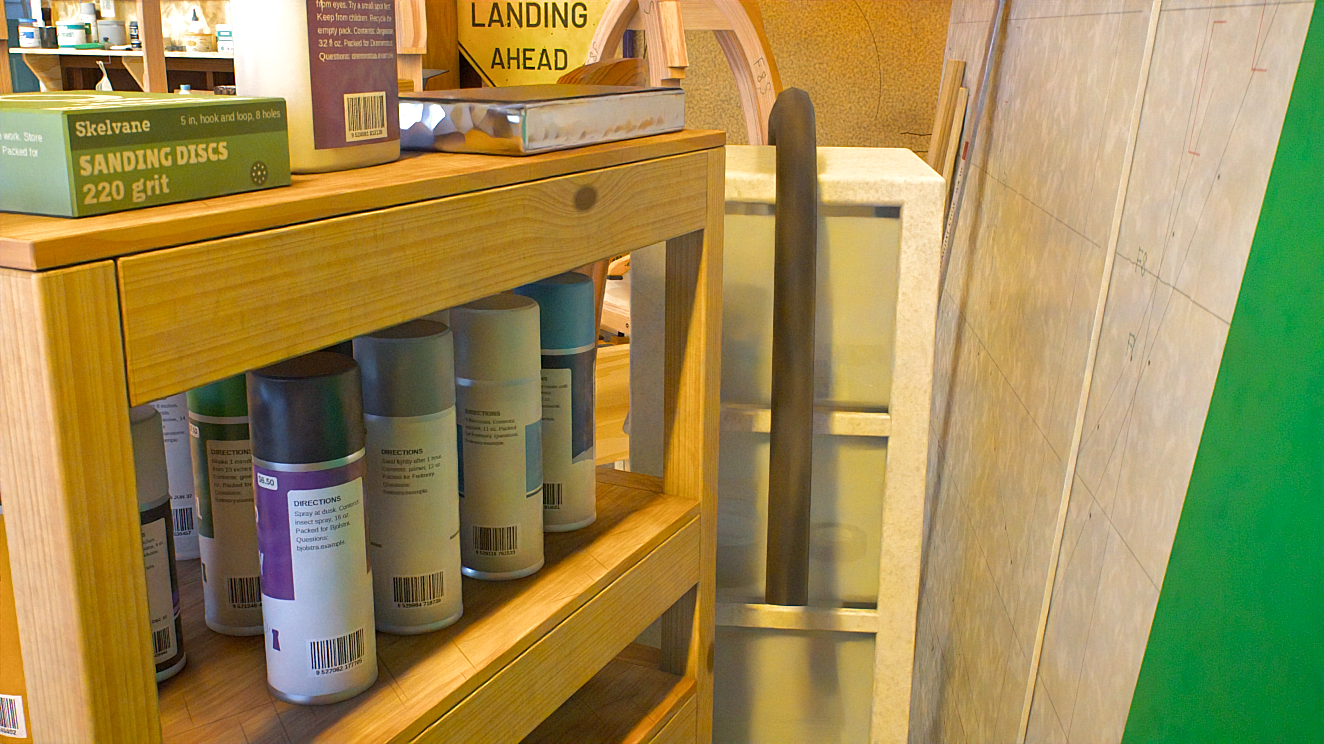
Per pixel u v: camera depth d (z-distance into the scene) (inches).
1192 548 30.03
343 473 28.74
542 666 34.34
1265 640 25.56
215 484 32.07
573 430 39.50
